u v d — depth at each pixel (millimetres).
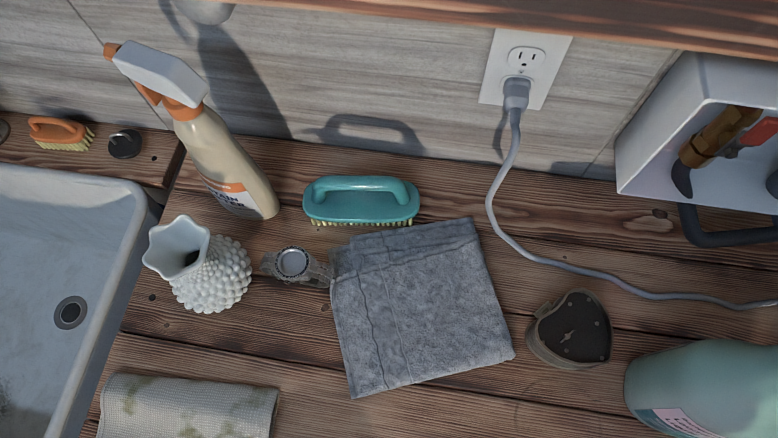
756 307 535
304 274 510
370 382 497
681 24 126
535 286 553
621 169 499
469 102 515
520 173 618
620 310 538
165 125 671
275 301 553
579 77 451
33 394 841
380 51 464
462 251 555
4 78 617
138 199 633
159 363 525
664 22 127
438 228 578
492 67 450
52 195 722
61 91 626
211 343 533
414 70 481
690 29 127
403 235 575
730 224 581
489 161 620
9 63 581
